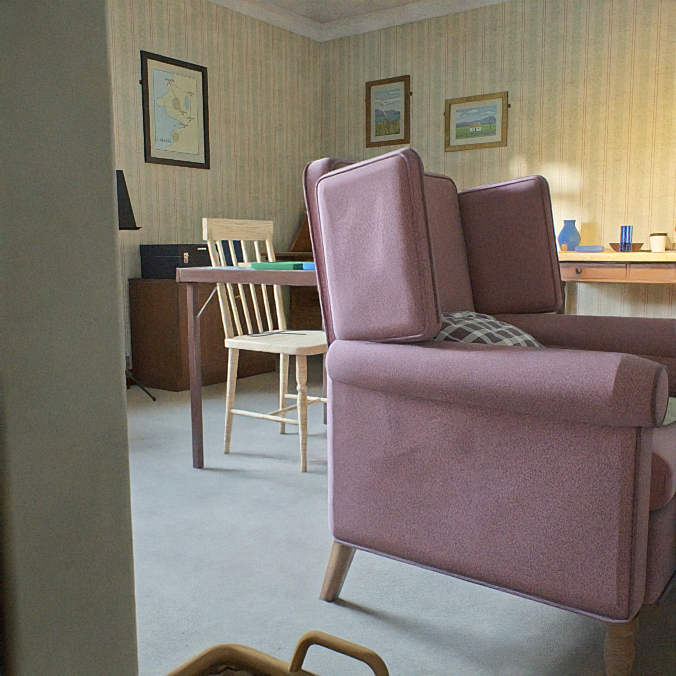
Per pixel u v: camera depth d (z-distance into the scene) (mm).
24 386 195
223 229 2781
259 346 2591
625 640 1214
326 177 1456
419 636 1468
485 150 4684
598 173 4281
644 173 4131
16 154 189
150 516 2134
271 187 5036
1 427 191
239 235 2865
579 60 4277
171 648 1431
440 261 1800
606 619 1182
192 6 4351
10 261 190
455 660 1383
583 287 4405
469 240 1937
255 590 1670
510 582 1280
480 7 4602
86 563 215
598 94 4234
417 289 1322
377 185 1358
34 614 202
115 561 224
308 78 5280
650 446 1172
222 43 4569
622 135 4179
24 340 194
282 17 4966
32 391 197
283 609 1581
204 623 1525
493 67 4593
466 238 1942
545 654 1401
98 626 220
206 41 4460
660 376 1112
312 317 5092
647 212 4144
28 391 196
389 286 1358
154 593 1659
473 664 1369
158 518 2117
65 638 211
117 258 217
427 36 4841
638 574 1168
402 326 1352
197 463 2581
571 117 4339
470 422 1290
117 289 218
